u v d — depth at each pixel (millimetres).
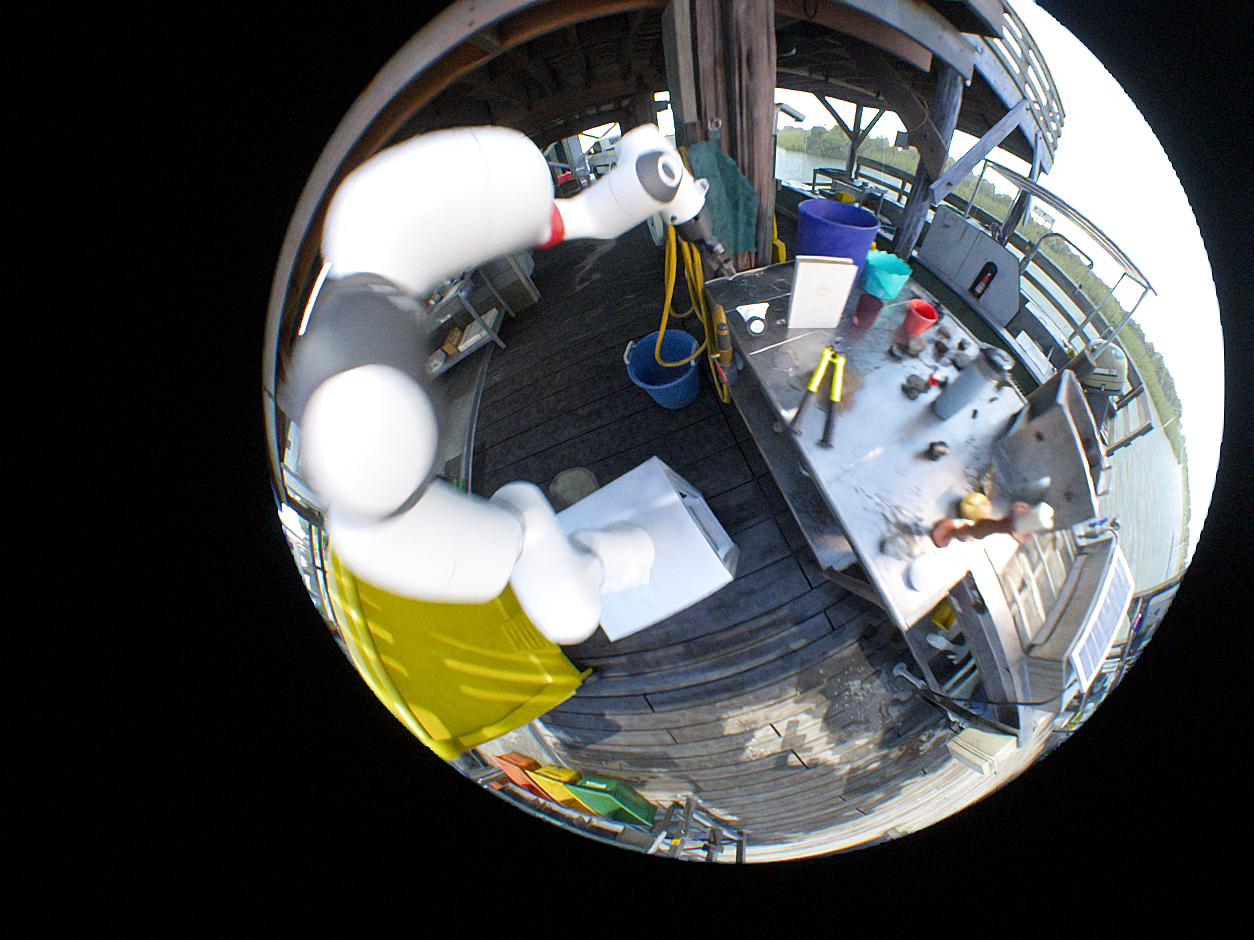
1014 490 424
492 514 153
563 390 1715
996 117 828
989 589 297
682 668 757
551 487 1295
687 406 1634
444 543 77
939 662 604
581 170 5524
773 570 1087
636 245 3019
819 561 847
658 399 1486
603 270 2691
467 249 85
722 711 593
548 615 158
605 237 315
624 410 1619
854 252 667
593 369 1821
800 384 638
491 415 1576
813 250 712
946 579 344
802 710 579
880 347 708
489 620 440
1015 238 2325
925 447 528
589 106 1190
